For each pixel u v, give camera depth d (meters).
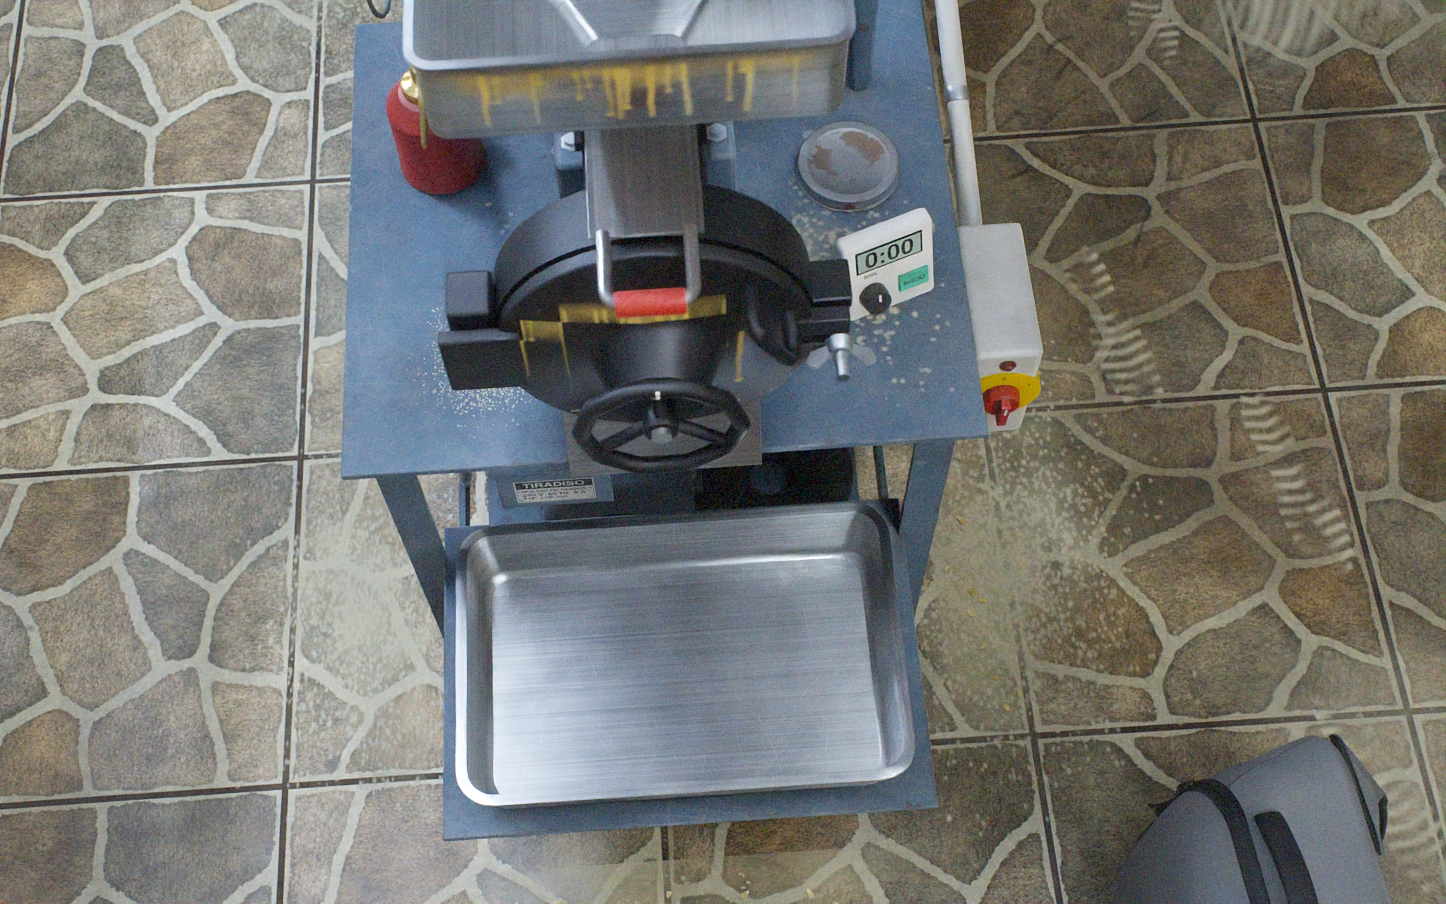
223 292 2.384
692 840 2.025
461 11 1.159
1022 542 2.185
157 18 2.606
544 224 1.232
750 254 1.224
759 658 1.587
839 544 1.625
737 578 1.624
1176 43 2.538
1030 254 2.381
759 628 1.601
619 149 1.213
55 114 2.529
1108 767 2.053
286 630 2.156
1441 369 2.284
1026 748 2.065
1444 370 2.284
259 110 2.524
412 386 1.464
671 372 1.248
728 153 1.415
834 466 1.984
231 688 2.123
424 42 1.086
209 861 2.028
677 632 1.601
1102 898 1.984
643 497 1.818
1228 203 2.411
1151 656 2.114
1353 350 2.301
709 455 1.300
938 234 1.521
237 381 2.320
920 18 1.631
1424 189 2.413
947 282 1.499
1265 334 2.315
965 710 2.088
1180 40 2.542
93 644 2.154
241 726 2.101
